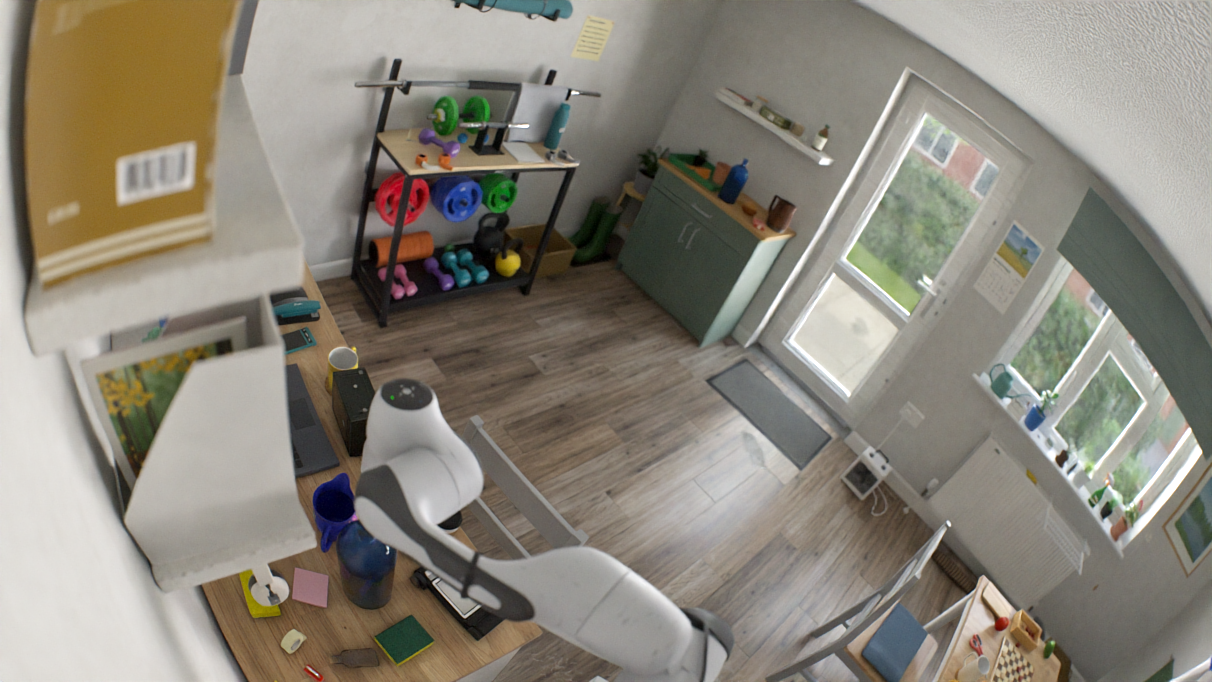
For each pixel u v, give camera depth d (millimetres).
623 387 2926
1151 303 1669
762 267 3291
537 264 3095
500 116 2792
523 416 2515
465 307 2935
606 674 1674
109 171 203
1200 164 473
